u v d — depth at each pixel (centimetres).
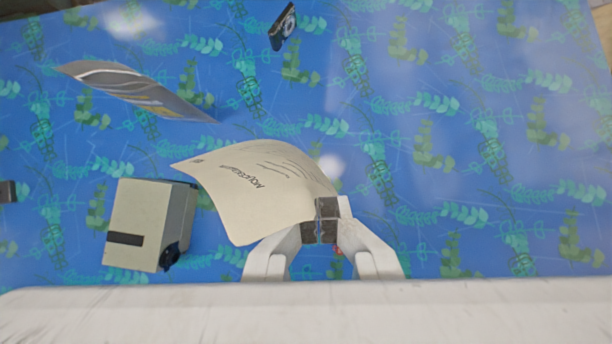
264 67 49.8
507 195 45.9
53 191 49.3
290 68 49.6
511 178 46.1
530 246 45.0
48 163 49.9
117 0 52.3
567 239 44.8
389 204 46.6
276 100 49.1
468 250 45.3
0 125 51.0
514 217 45.5
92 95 50.7
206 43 50.7
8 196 48.4
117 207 38.9
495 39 48.4
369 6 50.0
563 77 47.3
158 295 5.1
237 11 51.0
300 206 8.1
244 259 46.8
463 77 48.1
